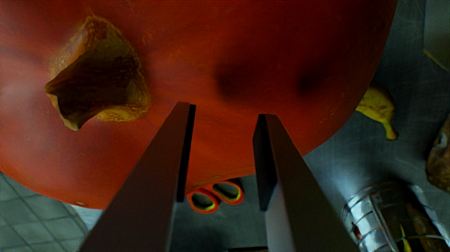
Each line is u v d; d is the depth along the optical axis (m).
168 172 0.078
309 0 0.102
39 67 0.118
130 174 0.075
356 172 0.421
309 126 0.135
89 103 0.108
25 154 0.144
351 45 0.115
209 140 0.137
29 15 0.103
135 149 0.142
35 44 0.111
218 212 0.467
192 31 0.106
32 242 2.011
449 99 0.356
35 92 0.127
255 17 0.102
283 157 0.090
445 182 0.367
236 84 0.114
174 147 0.086
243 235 0.499
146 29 0.108
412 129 0.380
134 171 0.076
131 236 0.062
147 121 0.132
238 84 0.114
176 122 0.096
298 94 0.119
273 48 0.107
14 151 0.145
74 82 0.105
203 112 0.126
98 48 0.110
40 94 0.127
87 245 0.059
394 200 0.403
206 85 0.115
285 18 0.103
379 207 0.403
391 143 0.393
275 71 0.111
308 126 0.135
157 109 0.127
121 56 0.112
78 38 0.110
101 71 0.110
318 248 0.066
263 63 0.109
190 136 0.093
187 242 0.509
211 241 0.508
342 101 0.132
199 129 0.132
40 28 0.107
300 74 0.114
